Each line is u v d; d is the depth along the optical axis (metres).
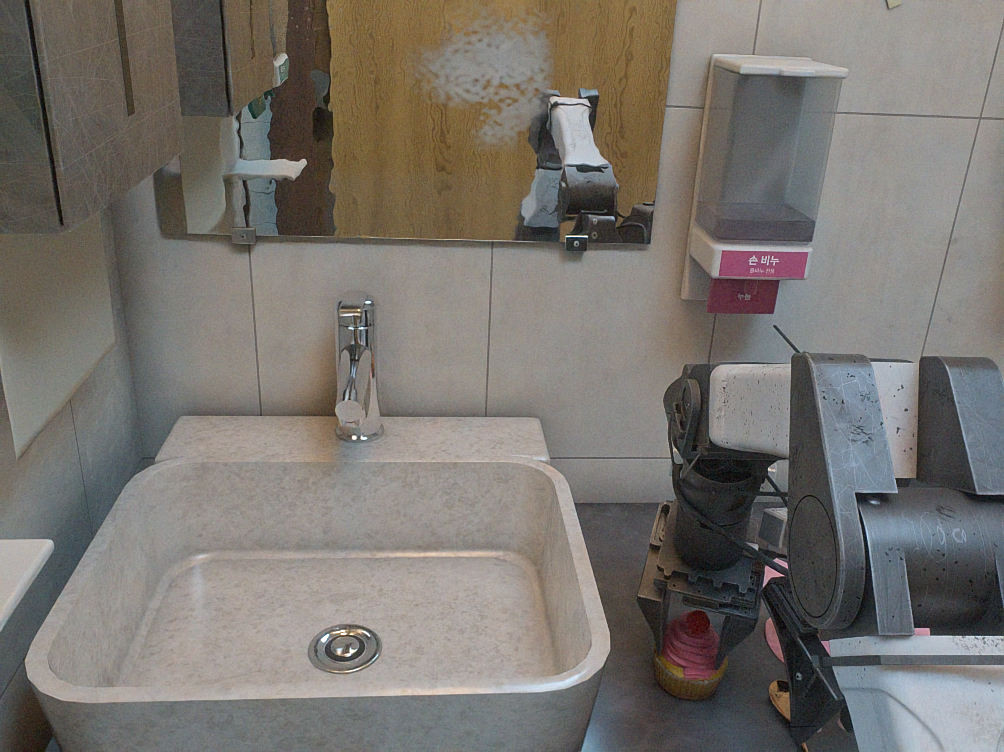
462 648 0.816
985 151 0.952
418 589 0.891
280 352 0.978
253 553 0.929
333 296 0.958
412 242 0.941
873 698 0.378
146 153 0.668
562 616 0.791
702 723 0.768
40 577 0.746
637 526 1.043
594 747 0.738
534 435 0.979
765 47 0.891
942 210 0.974
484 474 0.926
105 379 0.894
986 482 0.392
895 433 0.440
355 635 0.825
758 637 0.873
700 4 0.870
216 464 0.898
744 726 0.767
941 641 0.369
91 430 0.858
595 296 0.982
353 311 0.822
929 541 0.379
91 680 0.710
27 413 0.629
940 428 0.420
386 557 0.938
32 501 0.730
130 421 0.971
